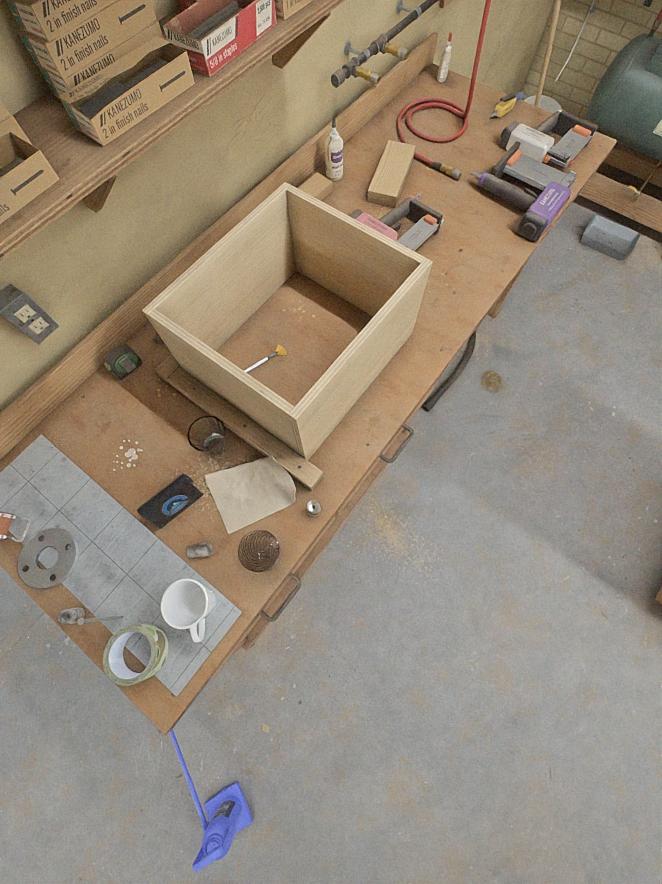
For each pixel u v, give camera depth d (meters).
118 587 0.850
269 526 0.893
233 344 1.055
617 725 1.500
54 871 1.369
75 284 0.904
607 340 2.076
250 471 0.932
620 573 1.684
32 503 0.914
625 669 1.563
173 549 0.878
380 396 0.999
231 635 0.819
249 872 1.366
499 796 1.431
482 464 1.854
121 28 0.627
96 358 1.012
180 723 1.517
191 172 0.978
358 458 0.945
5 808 1.431
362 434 0.965
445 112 1.368
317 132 1.255
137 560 0.869
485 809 1.419
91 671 1.579
